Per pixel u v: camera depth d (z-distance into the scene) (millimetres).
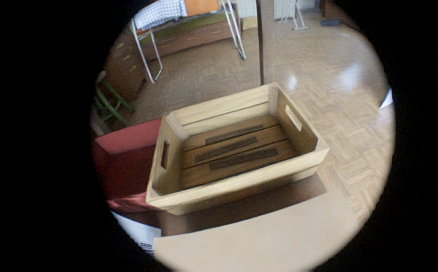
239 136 505
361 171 578
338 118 809
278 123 513
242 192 320
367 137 688
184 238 208
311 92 1011
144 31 2076
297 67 1295
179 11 1086
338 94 958
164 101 1221
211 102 445
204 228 323
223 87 1225
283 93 411
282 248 184
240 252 188
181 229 325
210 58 1769
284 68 1311
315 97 967
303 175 348
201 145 494
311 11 3731
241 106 487
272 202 345
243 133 502
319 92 999
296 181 371
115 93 995
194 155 469
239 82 1244
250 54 1665
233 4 1970
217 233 209
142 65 2053
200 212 350
